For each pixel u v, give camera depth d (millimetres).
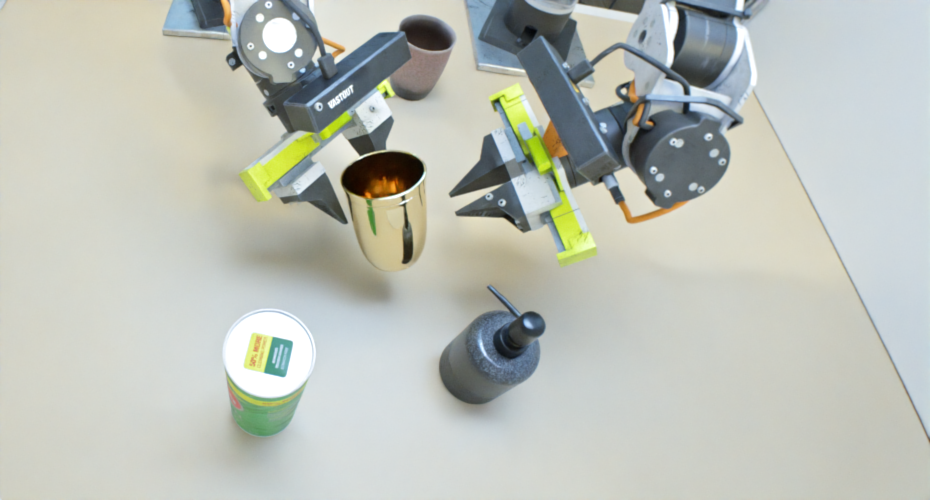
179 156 678
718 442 500
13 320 563
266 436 506
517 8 751
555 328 567
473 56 789
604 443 502
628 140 371
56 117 710
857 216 602
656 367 543
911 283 535
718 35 343
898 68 570
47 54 776
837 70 644
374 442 506
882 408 517
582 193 662
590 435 507
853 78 622
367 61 403
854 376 536
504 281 596
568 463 493
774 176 687
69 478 483
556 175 418
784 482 478
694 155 336
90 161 672
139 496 477
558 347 555
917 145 543
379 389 533
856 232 601
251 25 386
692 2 349
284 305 578
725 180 681
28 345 549
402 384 535
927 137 534
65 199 643
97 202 641
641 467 489
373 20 825
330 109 394
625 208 401
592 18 857
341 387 534
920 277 527
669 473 485
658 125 348
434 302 582
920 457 489
